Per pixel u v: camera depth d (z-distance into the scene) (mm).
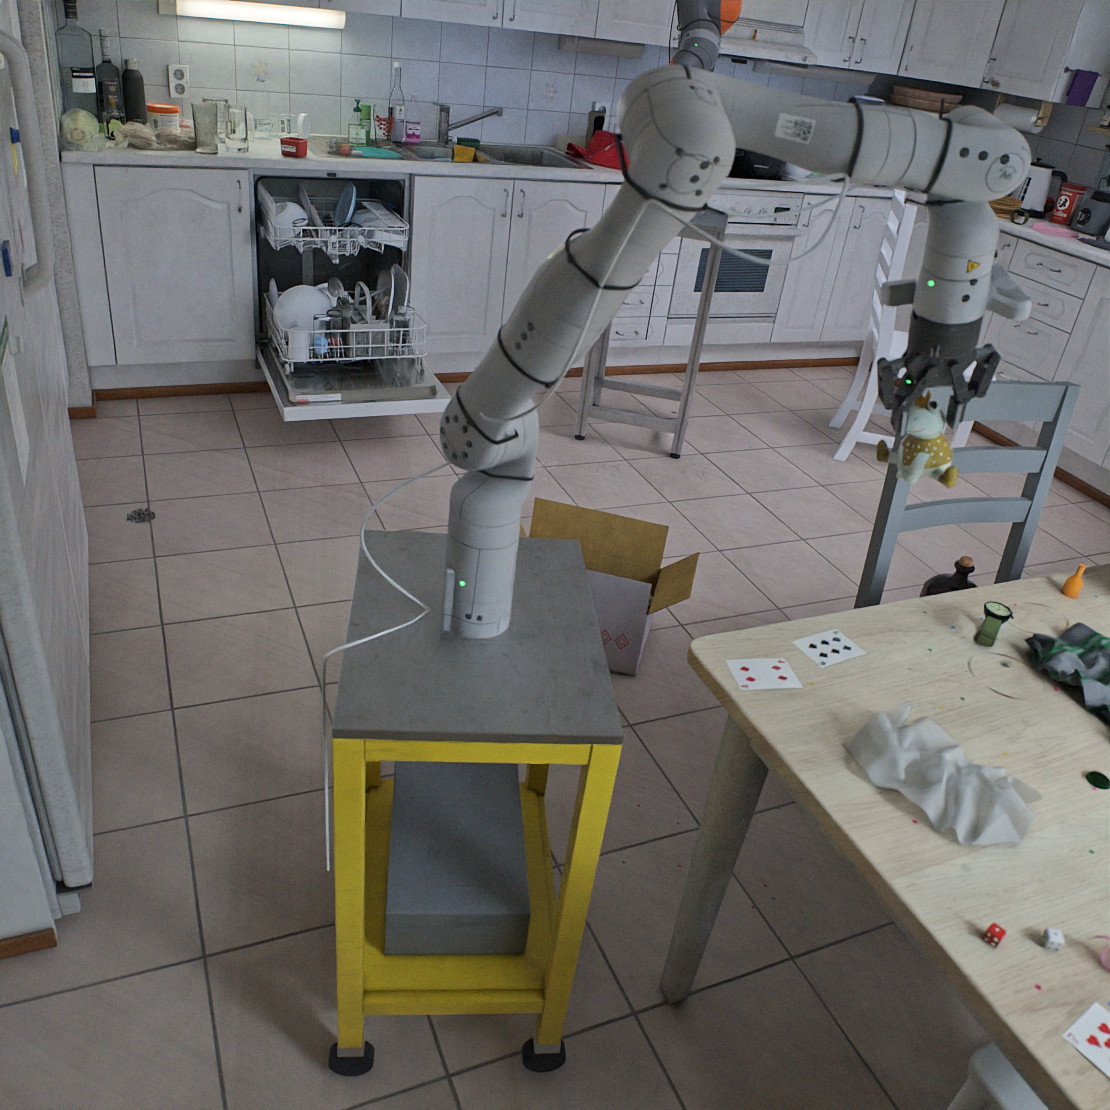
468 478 1178
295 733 2095
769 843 1970
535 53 3960
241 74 3573
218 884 1728
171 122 3281
